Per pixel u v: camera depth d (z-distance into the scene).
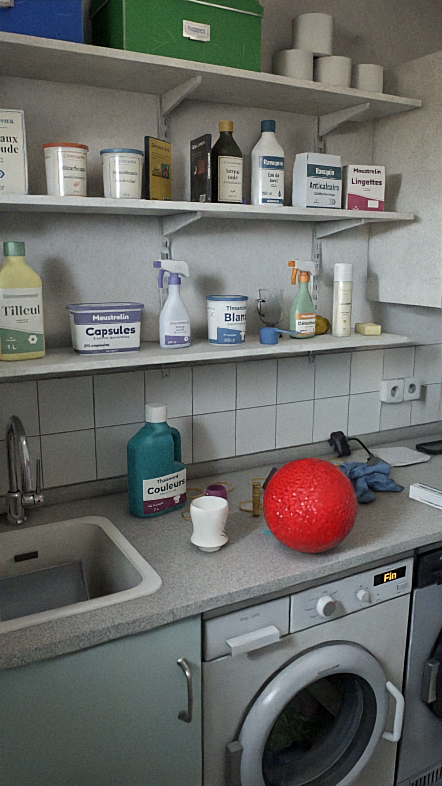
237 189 1.618
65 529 1.558
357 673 1.489
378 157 1.989
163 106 1.626
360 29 1.904
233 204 1.516
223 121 1.582
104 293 1.673
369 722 1.565
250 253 1.866
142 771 1.261
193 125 1.704
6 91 1.464
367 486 1.749
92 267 1.644
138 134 1.636
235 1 1.434
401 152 1.901
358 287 2.089
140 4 1.334
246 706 1.392
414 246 1.895
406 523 1.589
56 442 1.678
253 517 1.624
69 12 1.271
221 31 1.435
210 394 1.881
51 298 1.608
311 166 1.696
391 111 1.800
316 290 1.993
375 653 1.570
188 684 1.225
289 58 1.618
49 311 1.612
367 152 2.004
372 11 1.913
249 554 1.423
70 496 1.718
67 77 1.465
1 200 1.262
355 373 2.143
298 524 1.334
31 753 1.131
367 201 1.813
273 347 1.650
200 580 1.308
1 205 1.330
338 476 1.376
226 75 1.449
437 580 1.629
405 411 2.294
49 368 1.374
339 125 1.933
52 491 1.691
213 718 1.352
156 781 1.284
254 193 1.681
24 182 1.361
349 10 1.873
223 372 1.889
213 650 1.311
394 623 1.583
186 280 1.782
